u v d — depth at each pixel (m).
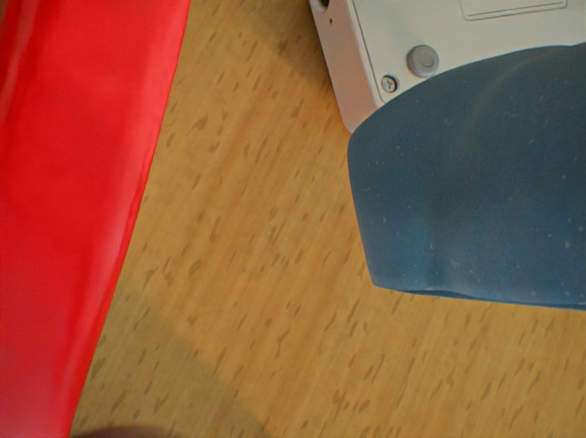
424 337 0.383
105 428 0.342
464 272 0.138
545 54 0.140
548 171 0.126
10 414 0.301
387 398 0.374
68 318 0.299
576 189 0.123
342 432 0.367
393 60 0.371
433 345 0.383
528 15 0.388
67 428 0.308
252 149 0.377
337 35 0.377
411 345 0.381
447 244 0.140
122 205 0.302
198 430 0.351
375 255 0.152
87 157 0.298
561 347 0.399
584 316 0.405
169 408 0.350
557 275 0.126
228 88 0.378
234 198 0.371
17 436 0.302
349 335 0.374
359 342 0.375
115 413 0.344
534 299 0.129
